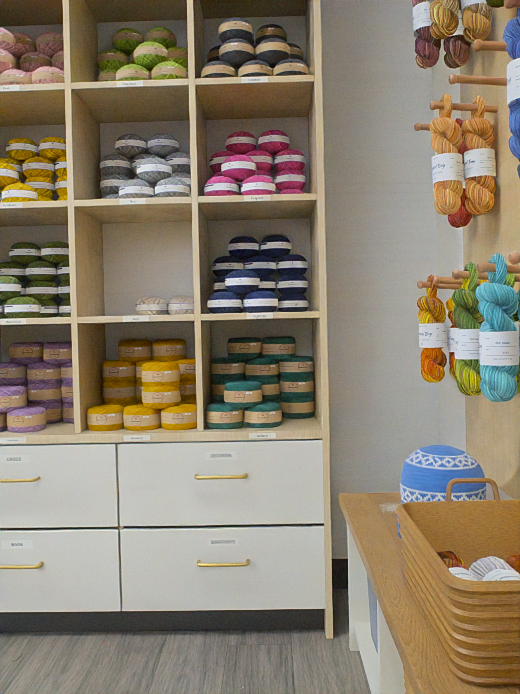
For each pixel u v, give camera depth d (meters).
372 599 1.611
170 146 2.066
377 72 2.156
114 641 1.861
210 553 1.851
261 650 1.792
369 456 2.194
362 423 2.191
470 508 1.172
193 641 1.853
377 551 1.326
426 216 2.167
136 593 1.858
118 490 1.872
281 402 2.095
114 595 1.859
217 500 1.846
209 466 1.843
